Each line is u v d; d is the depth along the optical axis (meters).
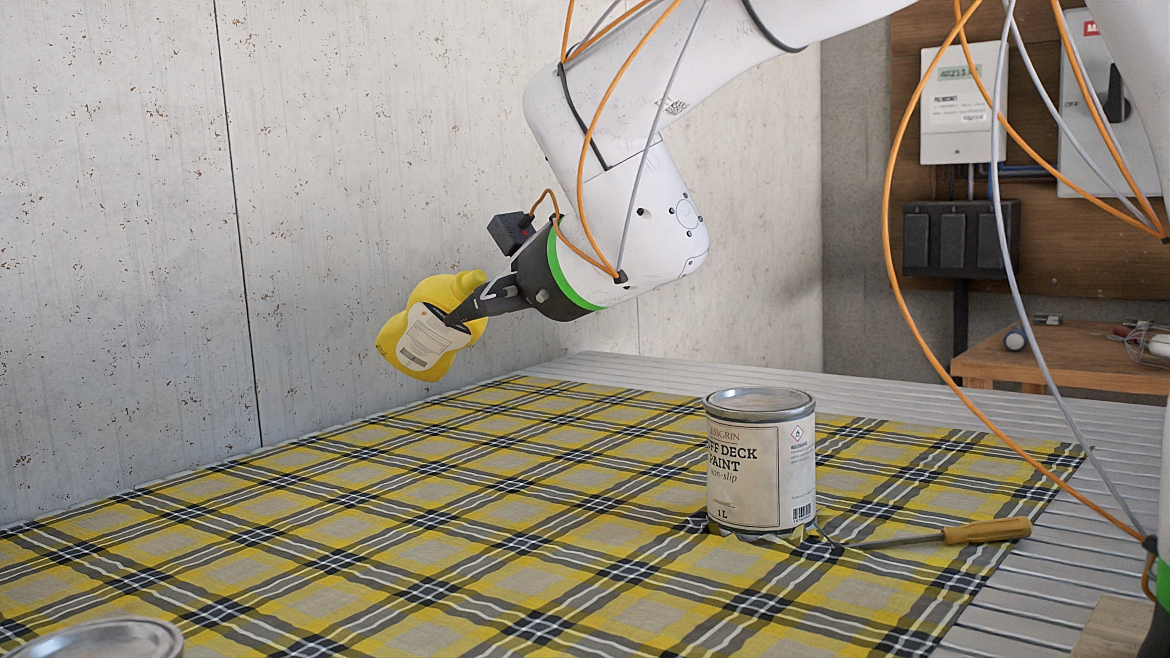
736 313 2.552
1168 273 2.393
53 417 1.206
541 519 1.051
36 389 1.188
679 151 2.286
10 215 1.152
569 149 0.886
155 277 1.298
